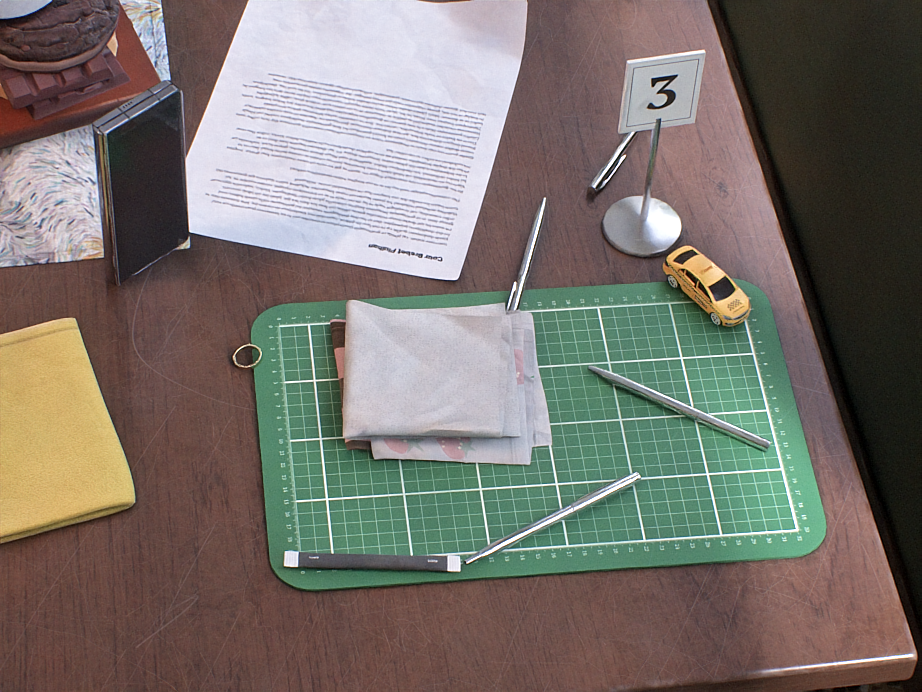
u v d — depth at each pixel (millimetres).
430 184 1854
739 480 1688
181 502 1661
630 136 1884
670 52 1955
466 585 1627
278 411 1710
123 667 1577
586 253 1817
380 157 1868
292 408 1712
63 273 1785
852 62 2490
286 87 1911
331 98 1905
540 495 1673
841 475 1697
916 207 2335
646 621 1615
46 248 1797
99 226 1813
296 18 1962
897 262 2405
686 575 1639
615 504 1671
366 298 1781
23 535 1635
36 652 1582
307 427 1702
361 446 1688
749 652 1603
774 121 2794
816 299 2692
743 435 1704
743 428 1717
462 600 1620
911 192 2345
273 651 1589
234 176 1851
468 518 1659
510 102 1913
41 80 1811
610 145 1888
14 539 1634
